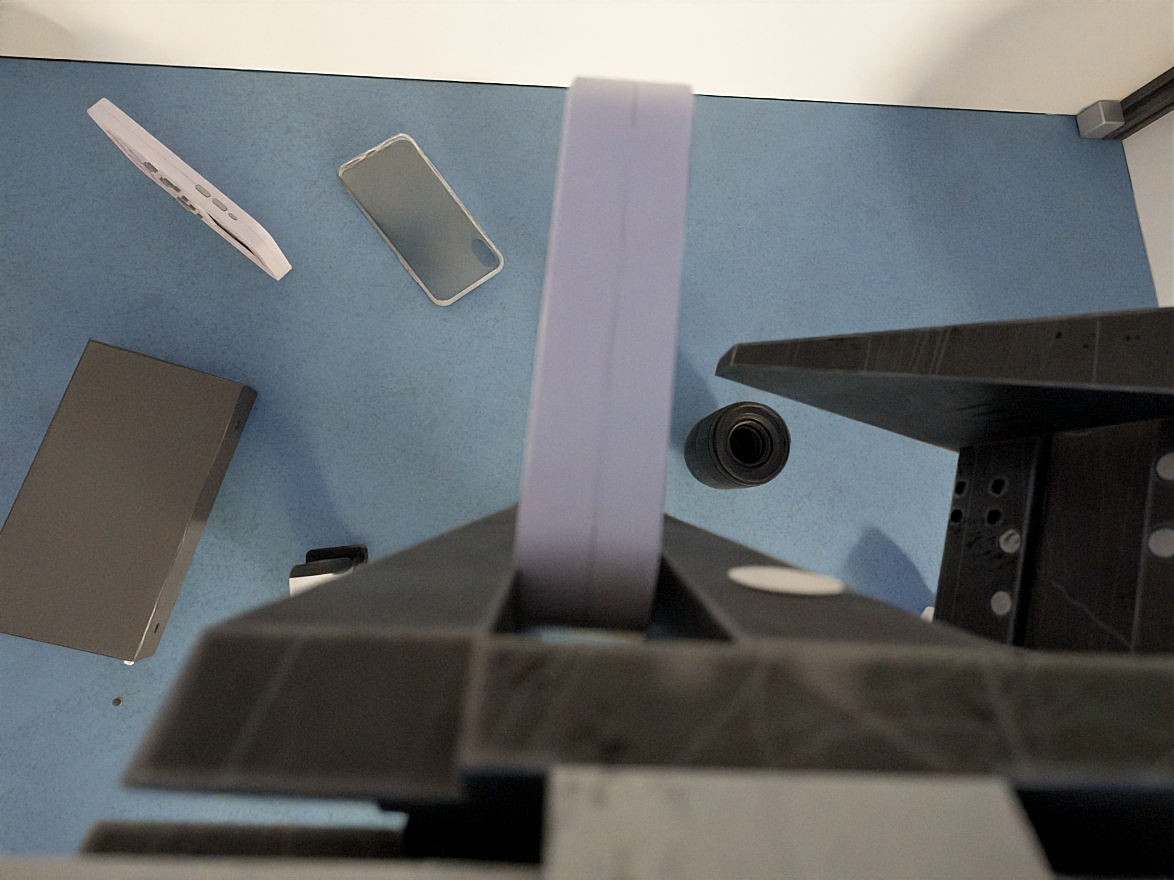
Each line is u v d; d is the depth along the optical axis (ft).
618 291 0.212
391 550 1.537
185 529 1.368
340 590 0.164
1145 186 2.191
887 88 1.976
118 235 1.516
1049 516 0.456
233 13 1.465
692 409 1.757
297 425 1.535
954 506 0.535
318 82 1.675
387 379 1.596
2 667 1.339
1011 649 0.356
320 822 1.418
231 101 1.620
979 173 2.099
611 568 0.200
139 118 1.566
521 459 1.636
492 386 1.649
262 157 1.615
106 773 1.349
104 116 1.328
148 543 1.350
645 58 1.741
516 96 1.789
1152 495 0.381
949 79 1.962
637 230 0.216
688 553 0.242
